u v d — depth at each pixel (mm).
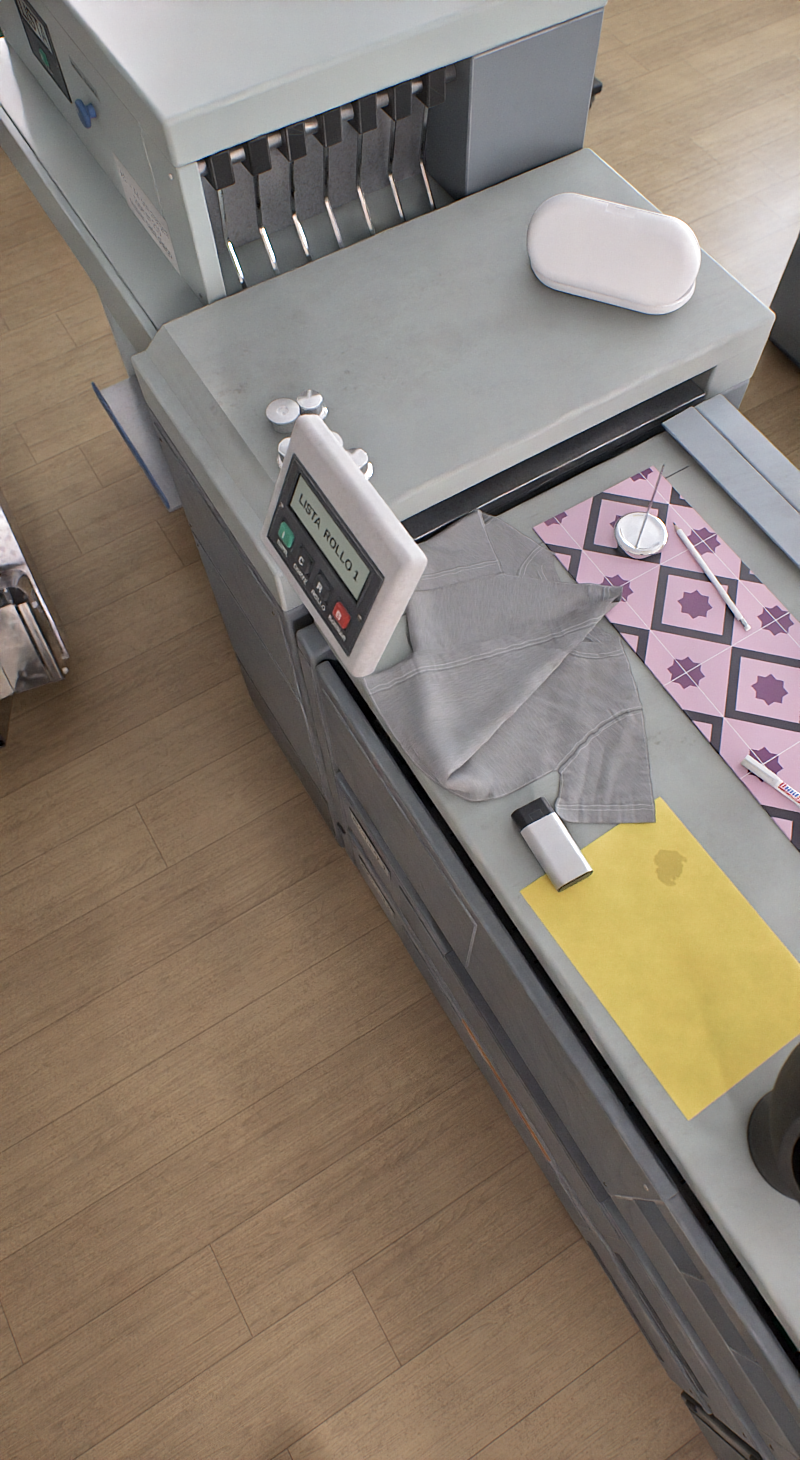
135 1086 1973
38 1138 1933
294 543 979
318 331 1301
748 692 1160
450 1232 1848
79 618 2469
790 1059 767
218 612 2470
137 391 2388
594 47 1343
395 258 1362
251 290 1338
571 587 1229
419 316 1310
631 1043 989
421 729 1126
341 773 1571
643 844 1082
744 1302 926
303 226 1452
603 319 1303
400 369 1268
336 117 1246
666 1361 1566
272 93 1146
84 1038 2016
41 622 2183
